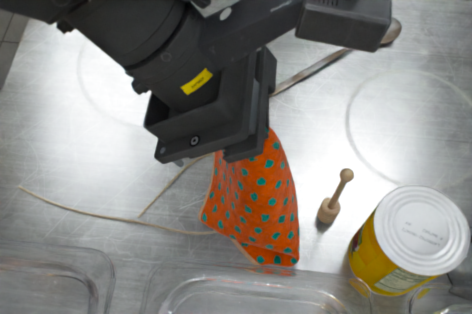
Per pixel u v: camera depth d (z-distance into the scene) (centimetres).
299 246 44.2
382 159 50.7
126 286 44.6
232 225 43.6
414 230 36.7
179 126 28.3
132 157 50.6
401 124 52.6
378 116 53.0
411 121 52.8
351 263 44.8
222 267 45.4
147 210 48.0
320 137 51.8
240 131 26.5
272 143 36.4
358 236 42.3
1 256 45.8
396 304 44.0
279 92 54.4
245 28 24.1
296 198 44.2
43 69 55.7
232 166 40.7
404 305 44.0
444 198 37.9
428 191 38.2
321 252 46.1
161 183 49.3
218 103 26.2
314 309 43.8
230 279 44.9
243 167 38.3
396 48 57.3
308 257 45.9
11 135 51.8
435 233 36.6
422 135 52.0
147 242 46.5
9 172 49.8
